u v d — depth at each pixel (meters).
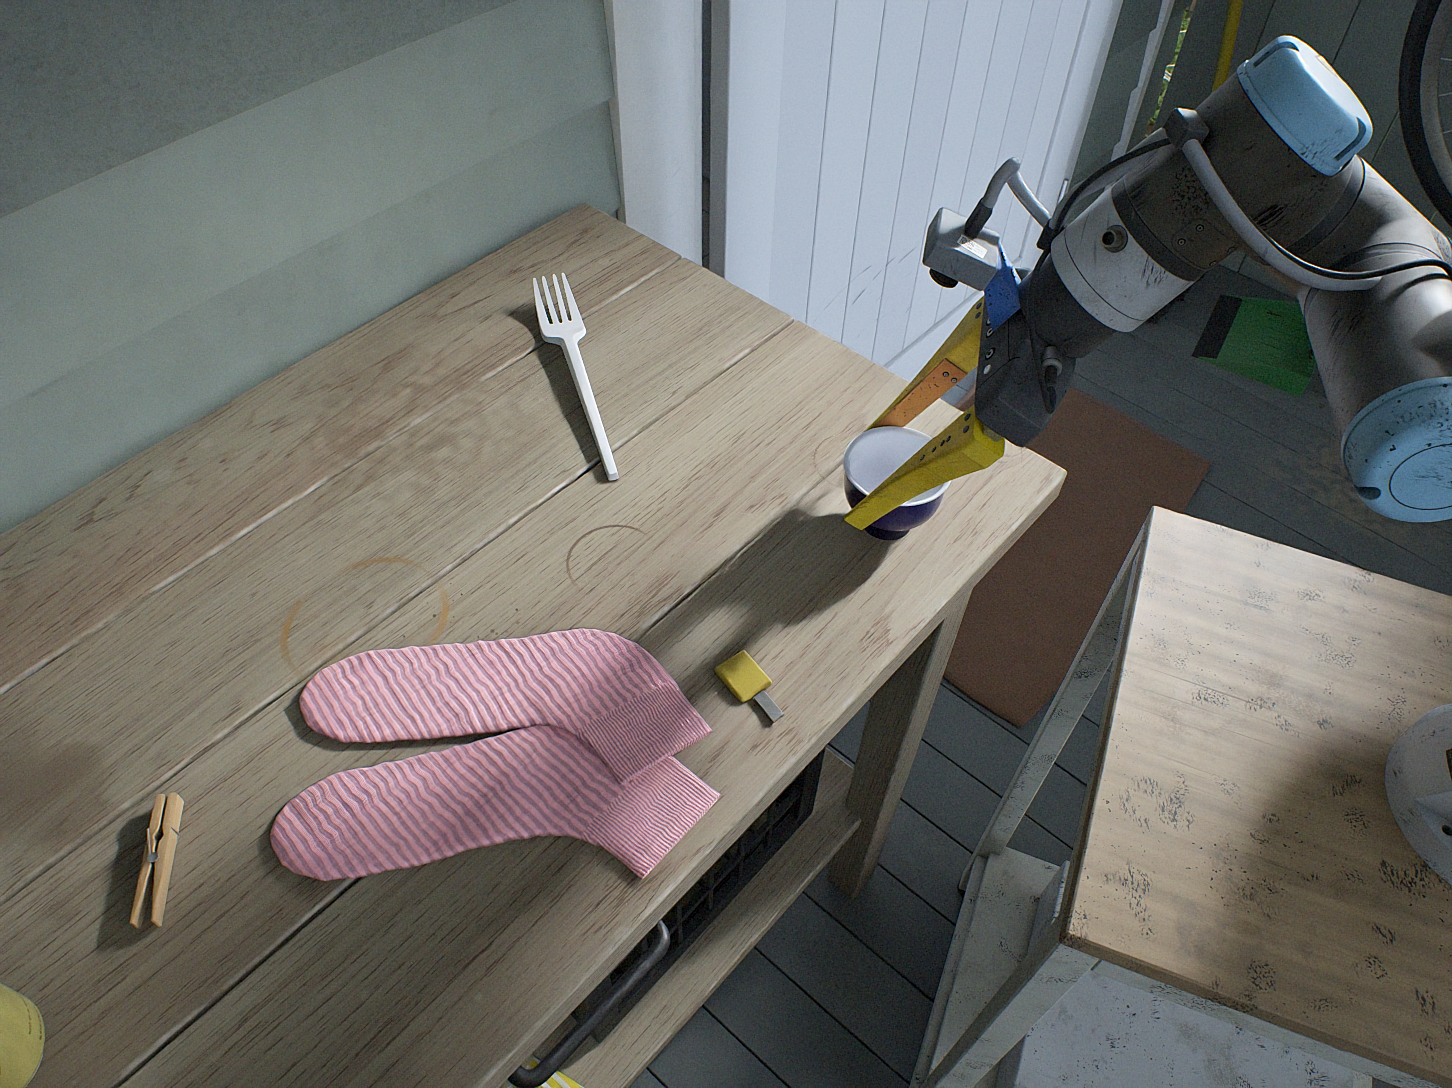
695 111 1.007
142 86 0.610
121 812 0.552
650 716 0.586
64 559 0.661
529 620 0.637
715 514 0.695
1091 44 1.572
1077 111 1.674
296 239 0.750
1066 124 1.668
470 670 0.606
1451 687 0.647
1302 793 0.599
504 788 0.553
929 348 1.736
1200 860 0.572
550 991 0.495
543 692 0.594
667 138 0.995
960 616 0.850
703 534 0.684
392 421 0.749
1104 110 1.858
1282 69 0.412
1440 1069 0.499
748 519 0.693
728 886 1.046
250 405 0.758
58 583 0.649
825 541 0.682
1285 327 2.045
